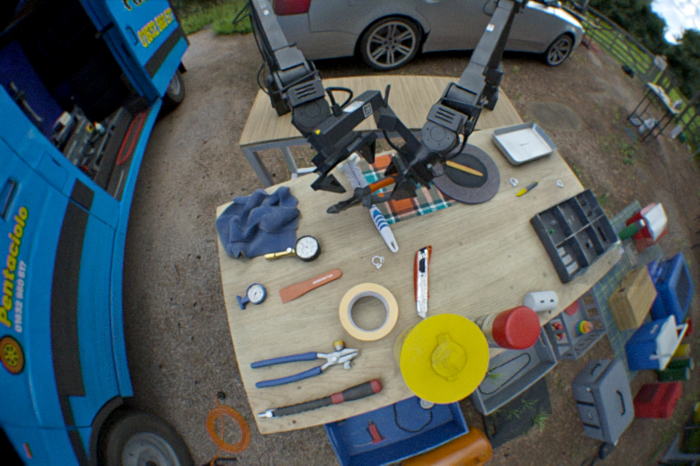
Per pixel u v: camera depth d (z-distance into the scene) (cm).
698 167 192.9
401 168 43.9
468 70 37.4
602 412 68.2
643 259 126.8
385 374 43.8
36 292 34.3
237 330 47.7
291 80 37.1
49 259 46.5
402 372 28.8
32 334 25.2
